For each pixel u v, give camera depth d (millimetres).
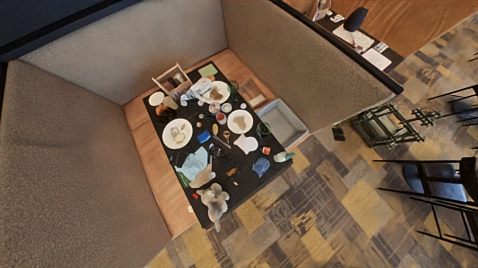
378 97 508
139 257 637
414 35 1143
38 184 467
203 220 703
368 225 1265
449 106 1719
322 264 1170
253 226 1300
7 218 366
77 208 534
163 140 839
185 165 789
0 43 605
